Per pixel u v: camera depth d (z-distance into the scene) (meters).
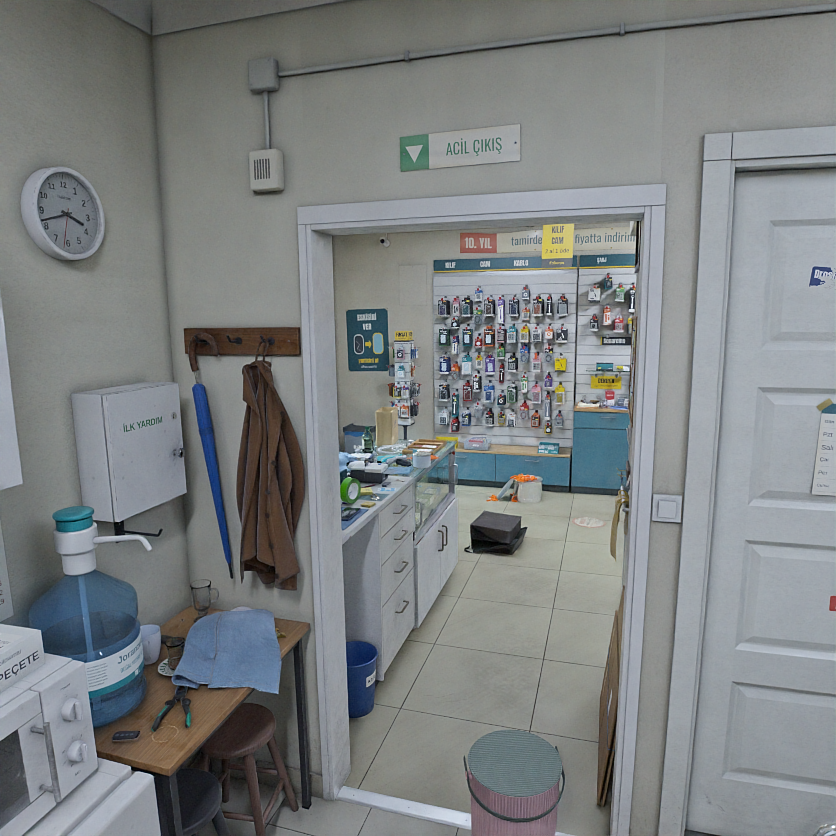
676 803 1.915
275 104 1.935
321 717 2.256
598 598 3.954
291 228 1.987
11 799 1.115
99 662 1.566
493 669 3.178
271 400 1.995
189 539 2.308
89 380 1.843
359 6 1.810
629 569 1.848
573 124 1.697
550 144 1.723
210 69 1.978
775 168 1.610
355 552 2.878
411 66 1.796
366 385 7.086
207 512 2.264
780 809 1.891
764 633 1.824
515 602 3.920
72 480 1.795
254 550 2.025
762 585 1.804
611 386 6.289
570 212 1.732
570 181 1.724
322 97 1.888
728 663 1.866
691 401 1.713
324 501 2.139
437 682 3.072
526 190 1.762
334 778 2.304
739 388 1.735
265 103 1.924
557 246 5.486
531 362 6.488
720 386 1.695
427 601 3.608
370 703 2.827
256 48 1.922
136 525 2.056
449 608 3.850
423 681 3.082
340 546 2.286
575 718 2.776
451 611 3.816
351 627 2.951
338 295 7.006
